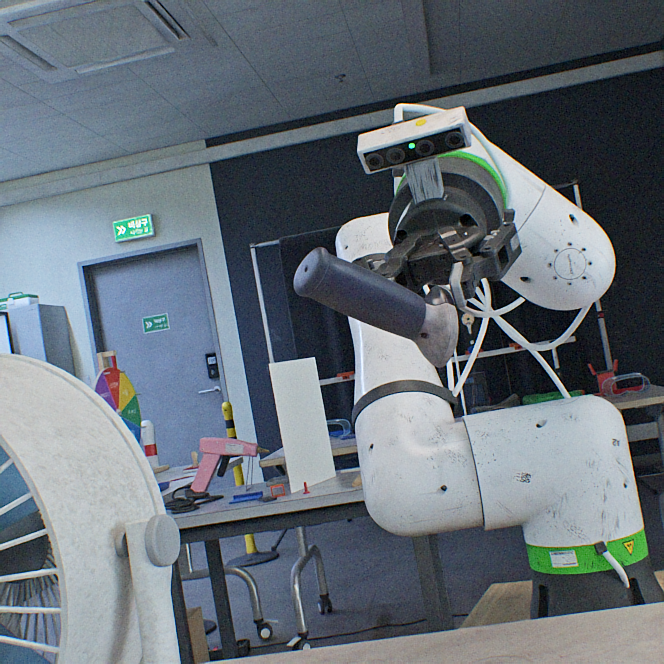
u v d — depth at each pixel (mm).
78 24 4312
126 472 540
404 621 3577
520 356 6156
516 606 1176
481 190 798
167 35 4617
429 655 875
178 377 6847
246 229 6676
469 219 766
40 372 566
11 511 552
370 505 1080
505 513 1050
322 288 598
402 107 803
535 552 1071
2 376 530
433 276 730
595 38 5981
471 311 1050
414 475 1051
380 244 1321
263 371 6638
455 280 653
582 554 1030
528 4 5154
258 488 2320
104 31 4445
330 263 588
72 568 471
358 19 4933
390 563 4636
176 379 6849
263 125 6650
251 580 3661
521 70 6398
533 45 5901
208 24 4647
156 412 6867
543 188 915
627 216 6290
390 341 1197
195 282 6842
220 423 6794
